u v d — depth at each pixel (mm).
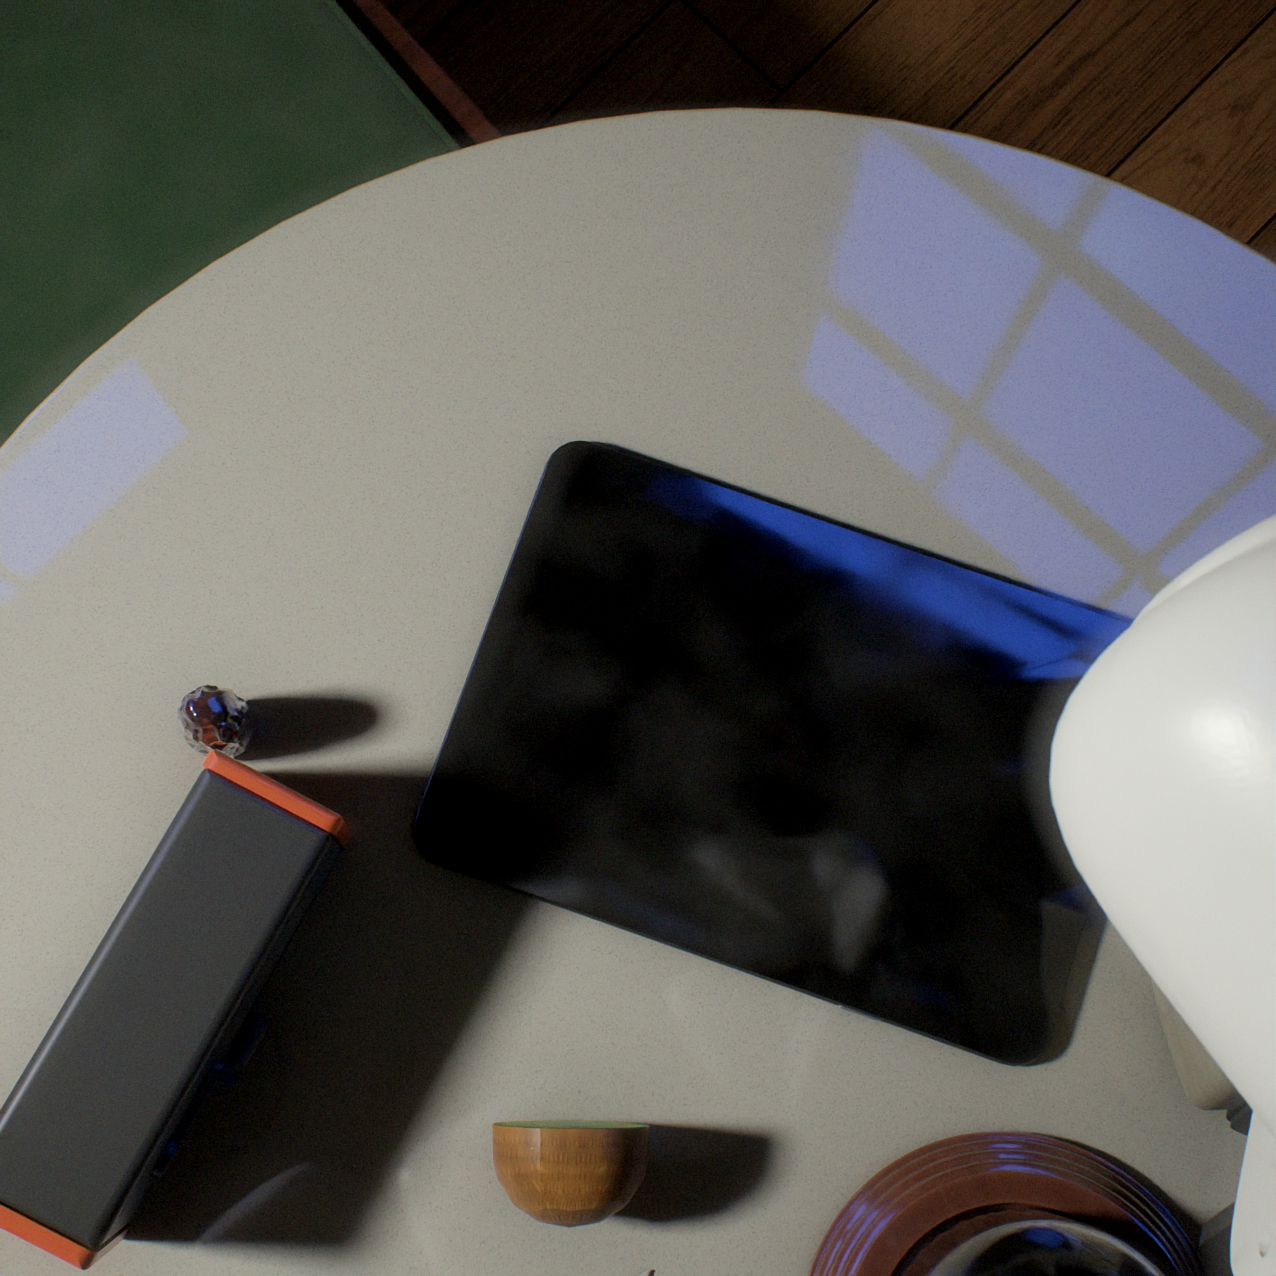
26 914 779
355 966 778
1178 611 221
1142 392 828
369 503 811
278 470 813
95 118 1124
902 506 817
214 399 817
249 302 825
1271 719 209
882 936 777
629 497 806
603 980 780
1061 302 834
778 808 785
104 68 1128
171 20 1135
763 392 824
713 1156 769
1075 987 784
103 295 1109
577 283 830
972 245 837
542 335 826
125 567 804
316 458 814
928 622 800
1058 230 839
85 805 787
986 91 1647
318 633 801
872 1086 775
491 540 810
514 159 839
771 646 797
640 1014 778
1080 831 232
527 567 800
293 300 826
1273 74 1654
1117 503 819
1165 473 822
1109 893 232
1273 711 209
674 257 833
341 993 776
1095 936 787
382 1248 760
